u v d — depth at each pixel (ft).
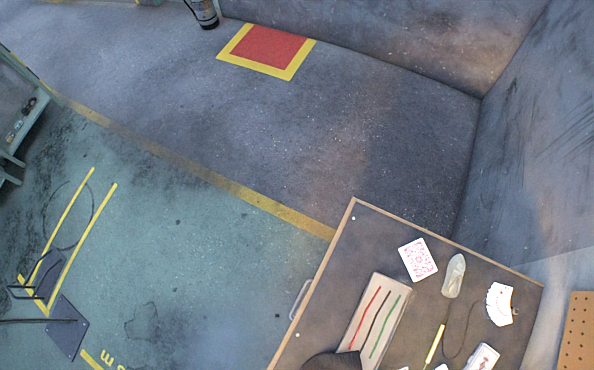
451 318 1.859
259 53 6.955
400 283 1.948
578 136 2.009
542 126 2.832
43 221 5.609
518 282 1.885
